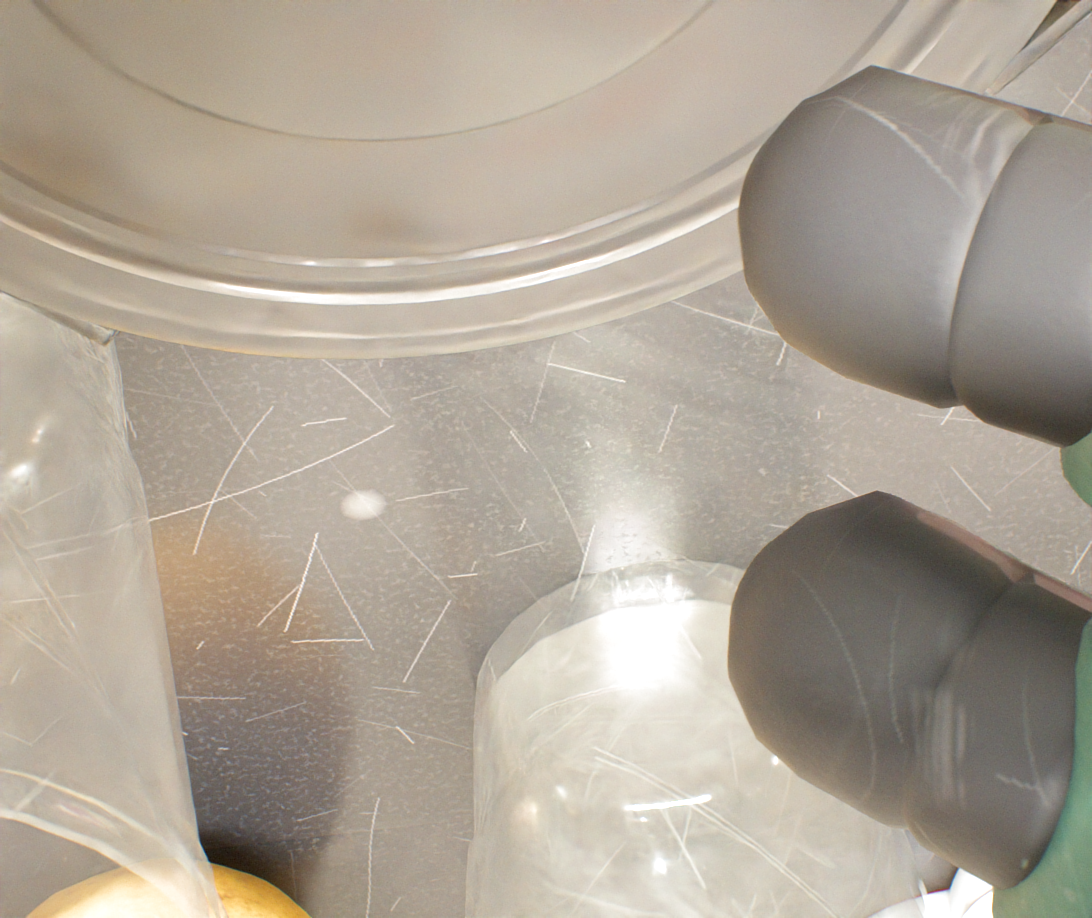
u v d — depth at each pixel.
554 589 0.403
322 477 0.381
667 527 0.395
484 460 0.382
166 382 0.365
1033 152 0.104
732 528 0.397
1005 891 0.108
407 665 0.412
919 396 0.109
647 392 0.375
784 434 0.384
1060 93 0.345
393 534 0.391
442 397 0.372
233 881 0.417
